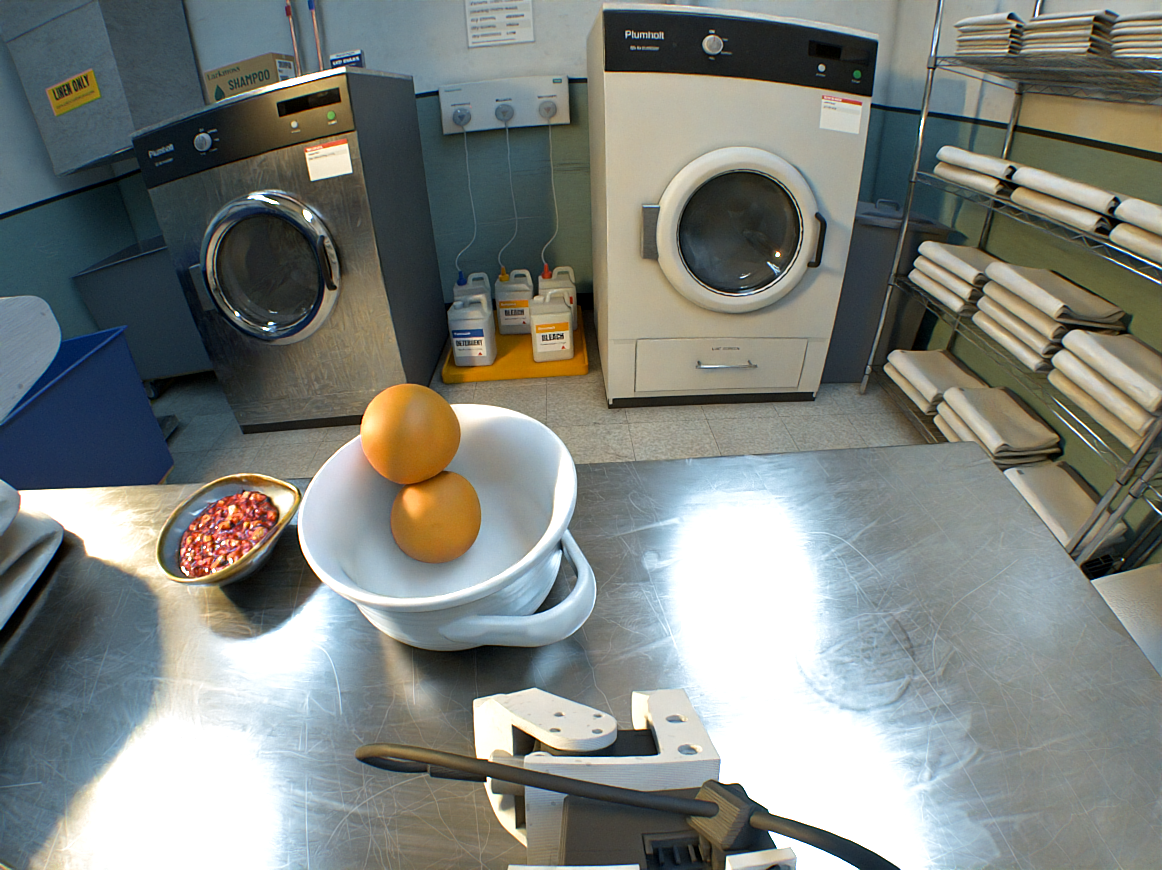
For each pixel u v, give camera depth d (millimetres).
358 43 1745
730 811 62
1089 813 134
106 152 1392
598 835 66
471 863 158
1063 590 230
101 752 172
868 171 2205
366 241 1481
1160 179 789
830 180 1394
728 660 230
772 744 193
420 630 202
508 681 226
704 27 1100
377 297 1611
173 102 1548
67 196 1626
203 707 202
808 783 176
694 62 1170
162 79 1448
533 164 2213
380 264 1541
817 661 223
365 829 166
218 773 177
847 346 1955
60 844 133
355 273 1548
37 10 987
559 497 227
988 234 1524
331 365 1764
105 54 1158
